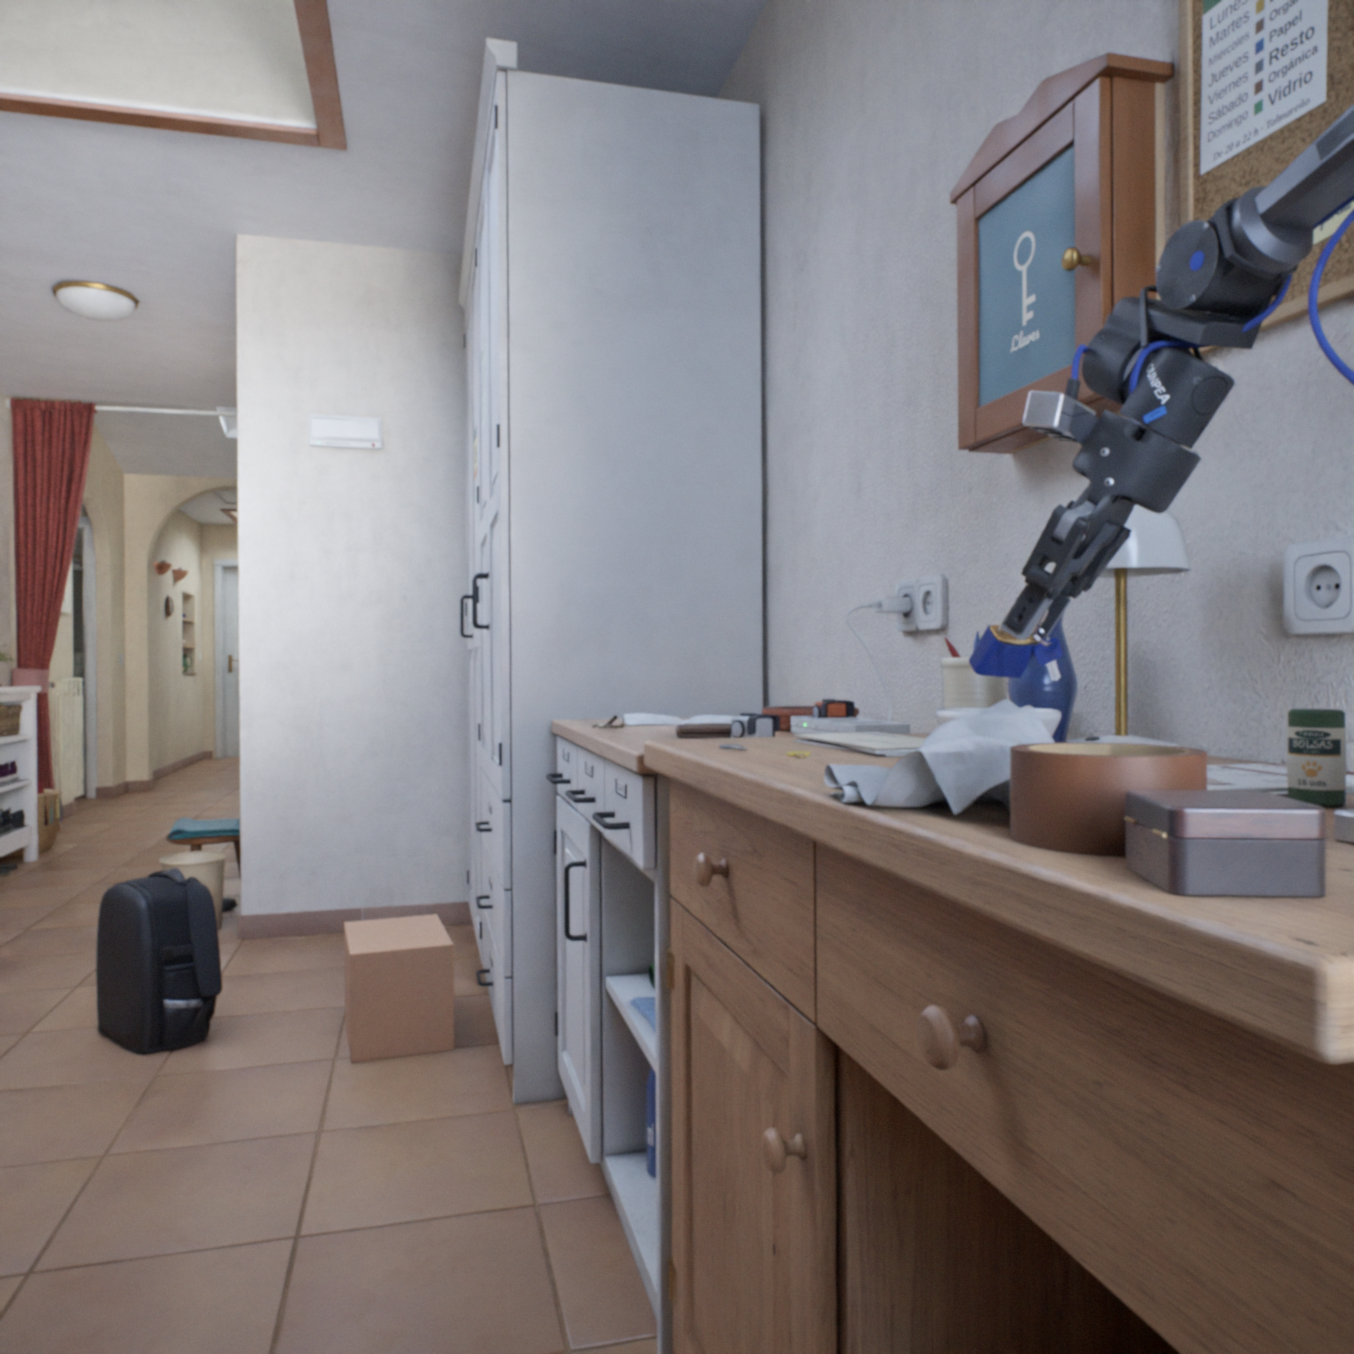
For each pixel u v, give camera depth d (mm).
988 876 507
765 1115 933
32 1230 1730
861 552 1861
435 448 3743
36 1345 1435
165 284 4040
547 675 2232
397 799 3712
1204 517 1049
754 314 2347
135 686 7935
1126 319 747
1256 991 345
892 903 677
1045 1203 513
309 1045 2570
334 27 2425
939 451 1581
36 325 4512
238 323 3577
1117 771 489
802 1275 842
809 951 822
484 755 2782
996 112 1420
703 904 1129
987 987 564
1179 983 380
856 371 1877
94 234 3572
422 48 2509
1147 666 1133
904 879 598
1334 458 900
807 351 2112
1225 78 1007
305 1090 2296
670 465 2299
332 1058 2485
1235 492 1009
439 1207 1796
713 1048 1098
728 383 2332
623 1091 1761
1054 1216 505
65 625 6578
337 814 3661
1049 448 1306
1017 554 1377
